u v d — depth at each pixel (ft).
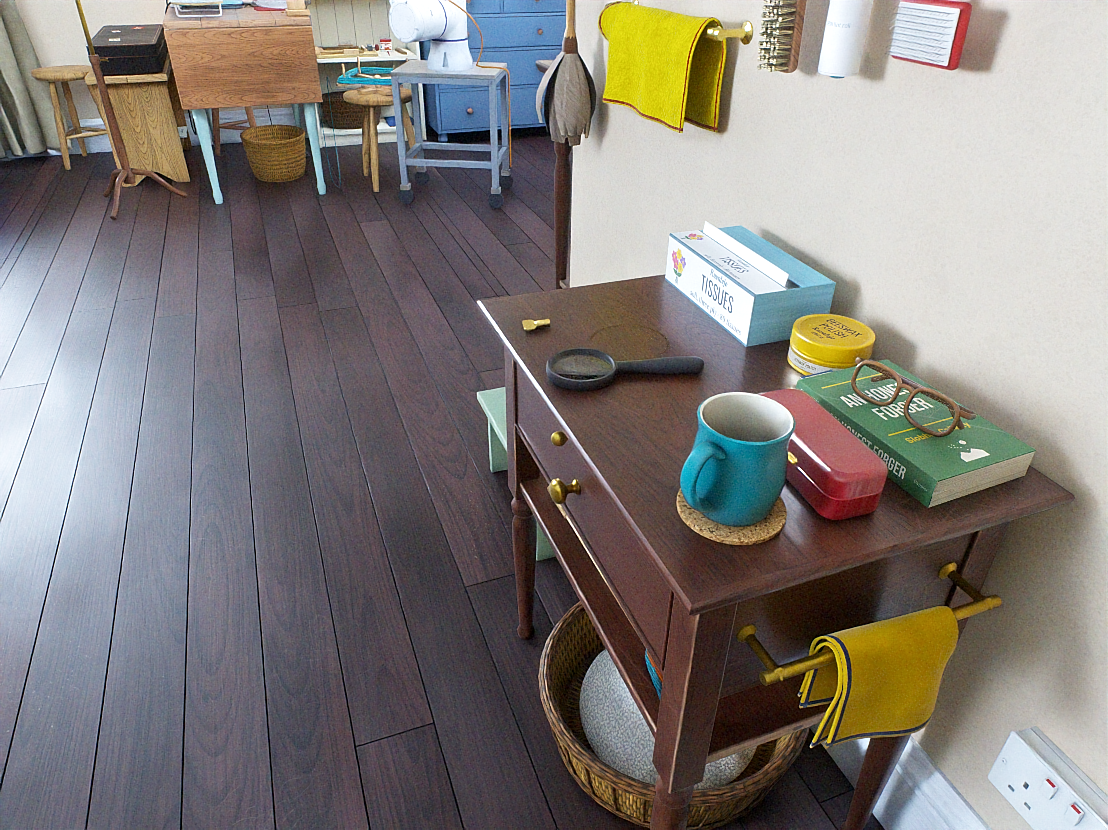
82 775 3.883
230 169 13.093
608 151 5.382
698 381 2.981
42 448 6.236
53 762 3.940
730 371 3.051
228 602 4.871
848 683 2.246
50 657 4.493
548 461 3.342
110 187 11.505
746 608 2.288
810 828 3.708
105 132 13.096
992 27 2.497
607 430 2.687
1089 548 2.514
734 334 3.296
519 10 13.875
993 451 2.433
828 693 2.514
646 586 2.539
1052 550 2.645
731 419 2.311
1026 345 2.593
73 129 13.181
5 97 13.038
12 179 12.432
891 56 2.904
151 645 4.577
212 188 11.429
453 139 15.075
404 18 10.003
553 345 3.216
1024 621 2.808
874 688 2.310
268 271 9.385
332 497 5.763
